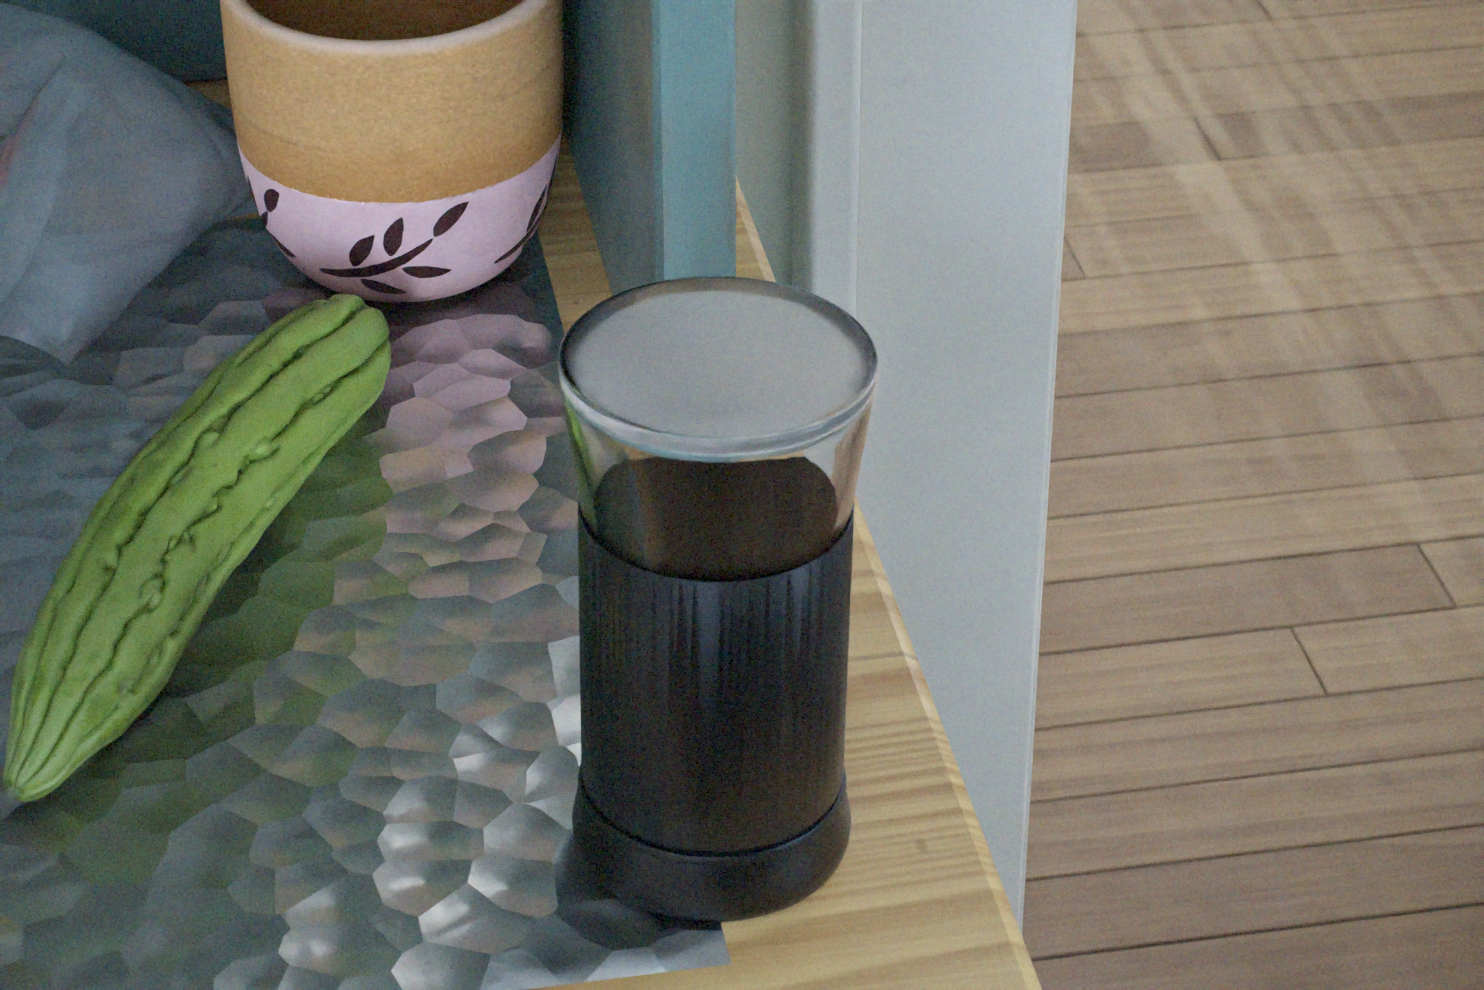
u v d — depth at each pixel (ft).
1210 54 9.786
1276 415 8.155
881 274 3.619
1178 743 7.086
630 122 2.697
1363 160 9.238
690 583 2.108
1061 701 7.210
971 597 3.883
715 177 2.594
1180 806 6.912
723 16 2.519
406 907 2.278
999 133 3.548
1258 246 8.845
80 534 2.496
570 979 2.217
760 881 2.244
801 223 3.556
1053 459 8.001
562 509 2.679
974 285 3.648
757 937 2.251
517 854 2.324
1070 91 3.596
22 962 2.235
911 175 3.557
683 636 2.132
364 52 2.745
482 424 2.784
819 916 2.269
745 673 2.148
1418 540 7.707
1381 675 7.279
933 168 3.557
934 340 3.678
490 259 2.908
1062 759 7.044
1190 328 8.499
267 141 2.836
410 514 2.674
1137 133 9.380
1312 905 6.651
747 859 2.232
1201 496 7.864
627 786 2.222
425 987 2.211
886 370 3.689
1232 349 8.412
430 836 2.341
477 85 2.785
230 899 2.286
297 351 2.681
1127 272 8.736
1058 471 7.956
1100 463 7.984
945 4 3.452
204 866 2.316
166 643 2.429
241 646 2.528
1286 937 6.573
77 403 2.816
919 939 2.248
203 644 2.531
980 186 3.580
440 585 2.593
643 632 2.143
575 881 2.300
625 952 2.239
